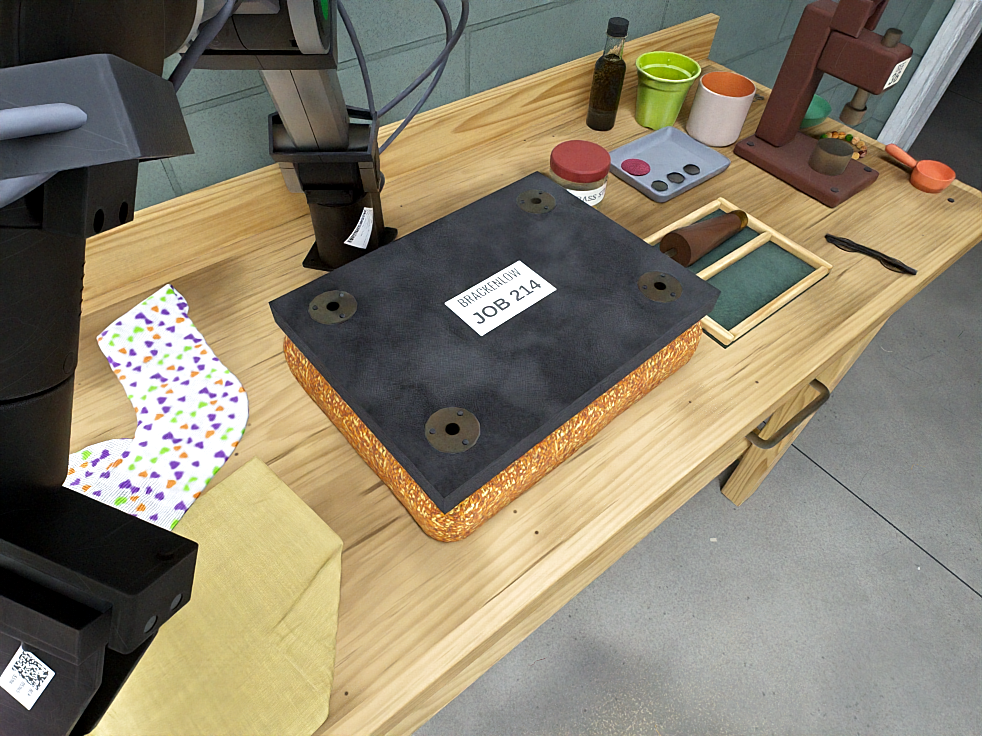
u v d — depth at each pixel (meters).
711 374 0.638
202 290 0.685
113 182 0.160
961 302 1.994
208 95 0.647
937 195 0.862
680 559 1.404
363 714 0.429
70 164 0.128
